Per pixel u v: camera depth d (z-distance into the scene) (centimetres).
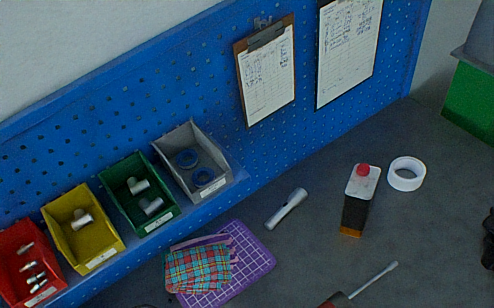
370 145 127.4
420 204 112.1
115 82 74.0
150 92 79.7
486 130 126.1
